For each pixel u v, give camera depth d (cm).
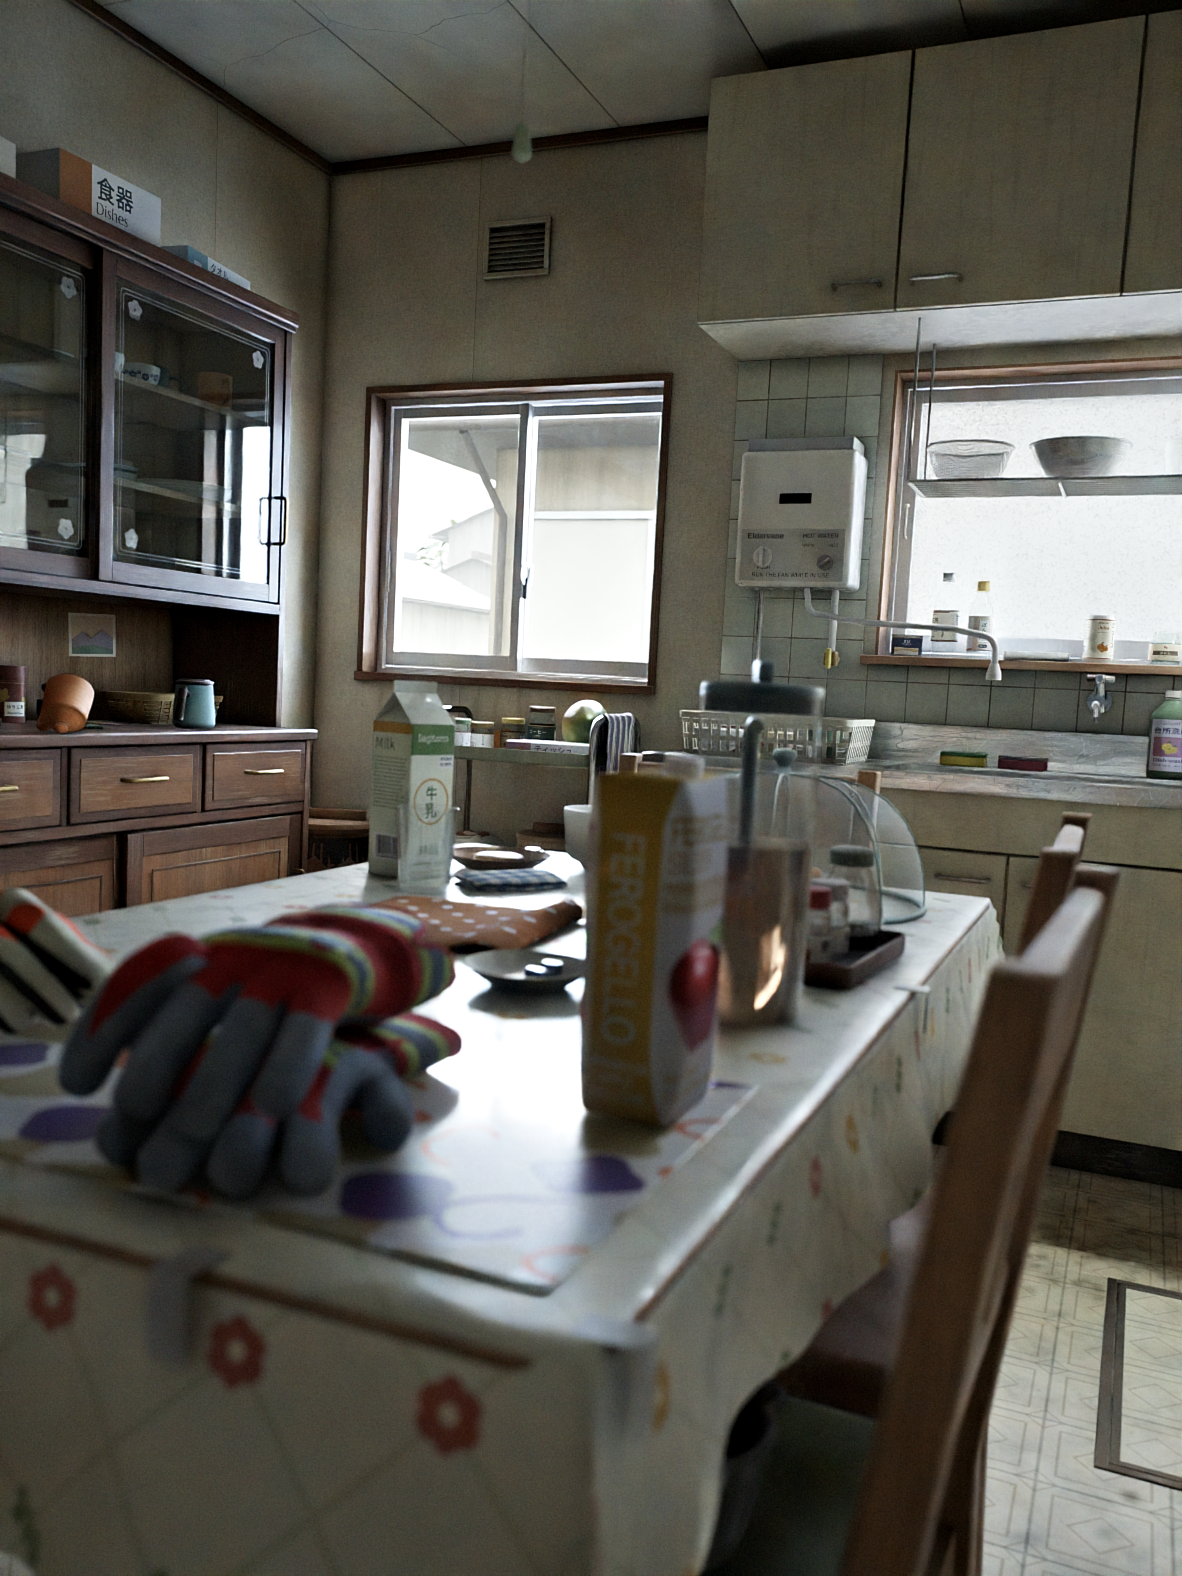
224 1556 49.6
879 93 284.9
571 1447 46.1
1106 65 267.4
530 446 372.3
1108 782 298.9
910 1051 106.4
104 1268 54.4
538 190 355.9
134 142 310.6
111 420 266.3
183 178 326.4
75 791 252.1
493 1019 93.4
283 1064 61.0
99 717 312.8
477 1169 64.1
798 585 321.2
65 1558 52.1
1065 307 278.9
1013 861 266.0
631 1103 71.6
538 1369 47.0
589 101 330.4
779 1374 103.1
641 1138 69.7
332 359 384.5
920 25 286.1
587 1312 50.5
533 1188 62.1
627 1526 48.3
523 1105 74.1
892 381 322.4
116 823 263.7
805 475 318.3
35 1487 55.2
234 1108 60.1
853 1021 98.3
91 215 255.3
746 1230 64.0
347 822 364.3
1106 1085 261.7
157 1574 49.9
